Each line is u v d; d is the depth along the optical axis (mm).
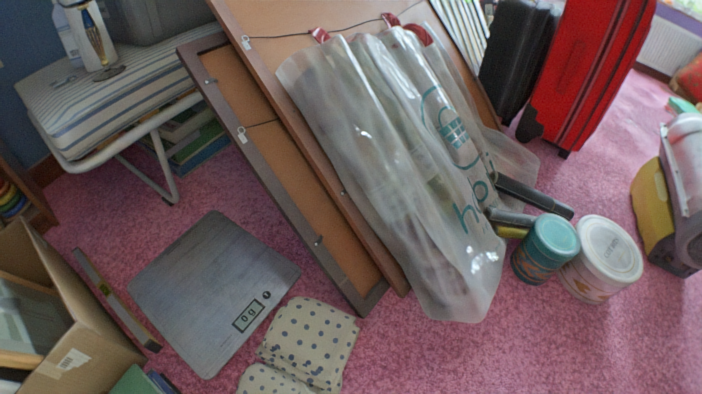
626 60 597
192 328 507
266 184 487
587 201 809
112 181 847
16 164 628
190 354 471
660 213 613
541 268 561
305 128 513
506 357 504
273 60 505
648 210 663
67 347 308
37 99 474
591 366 468
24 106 671
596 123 757
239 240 658
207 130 853
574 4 619
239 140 471
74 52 531
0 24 503
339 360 476
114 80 478
